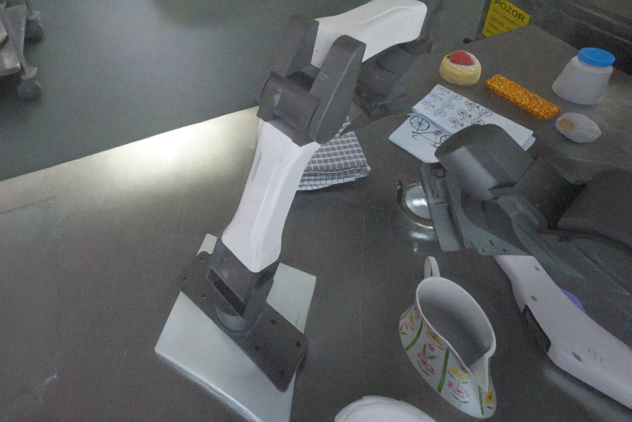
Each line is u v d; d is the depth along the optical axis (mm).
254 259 558
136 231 806
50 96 2357
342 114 513
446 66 970
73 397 625
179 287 694
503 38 1060
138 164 923
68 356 660
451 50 1054
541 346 620
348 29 518
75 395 626
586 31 1039
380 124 916
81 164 944
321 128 489
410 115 922
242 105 2112
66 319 700
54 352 667
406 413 383
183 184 870
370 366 605
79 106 2265
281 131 525
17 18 2587
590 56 845
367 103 713
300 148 508
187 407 597
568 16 1066
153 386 618
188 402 600
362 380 596
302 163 540
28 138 2141
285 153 519
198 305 668
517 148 427
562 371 608
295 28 523
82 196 881
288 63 520
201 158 912
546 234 387
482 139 428
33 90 2321
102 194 878
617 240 357
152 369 632
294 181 551
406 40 609
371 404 387
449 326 626
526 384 597
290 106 509
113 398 616
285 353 605
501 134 431
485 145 423
